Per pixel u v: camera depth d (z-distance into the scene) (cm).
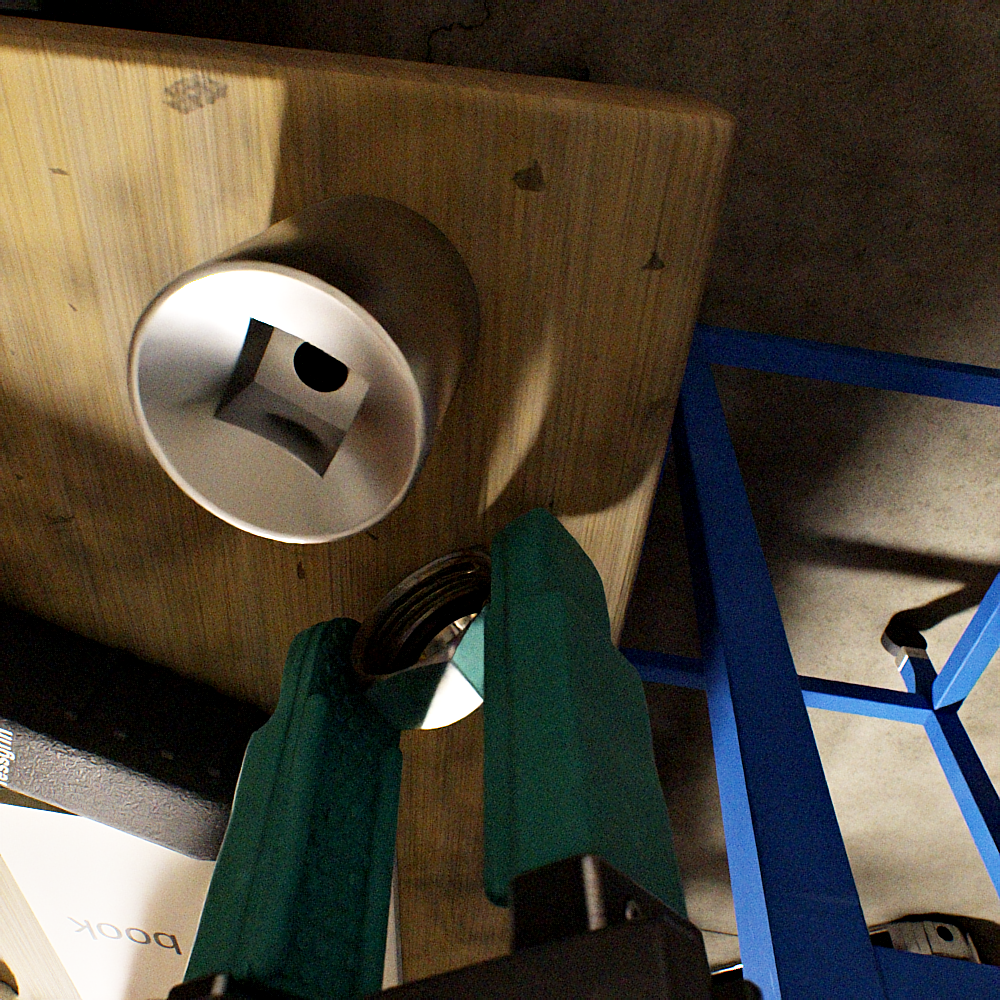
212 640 18.8
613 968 6.5
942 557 118.5
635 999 6.3
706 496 51.9
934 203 91.4
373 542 16.4
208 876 23.9
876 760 145.1
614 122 11.5
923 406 105.5
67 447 16.1
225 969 10.5
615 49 86.8
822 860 28.9
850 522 117.1
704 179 11.7
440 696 13.6
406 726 14.2
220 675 19.5
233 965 10.6
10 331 14.7
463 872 23.1
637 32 85.7
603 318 13.1
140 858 23.9
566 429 14.4
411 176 12.2
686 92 88.3
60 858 24.5
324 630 15.4
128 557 17.6
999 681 130.7
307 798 12.5
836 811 154.6
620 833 9.4
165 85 11.9
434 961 26.4
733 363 84.2
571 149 11.7
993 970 26.1
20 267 13.9
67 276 13.9
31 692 17.0
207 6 89.5
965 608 123.2
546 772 9.6
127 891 25.2
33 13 72.7
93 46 11.8
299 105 11.8
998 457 108.2
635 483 14.8
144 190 12.9
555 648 11.0
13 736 17.0
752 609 41.8
